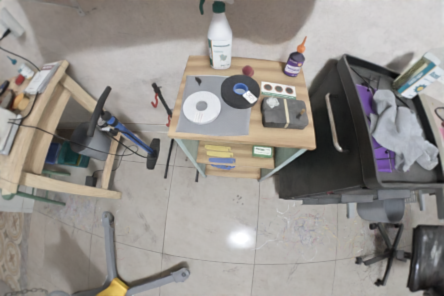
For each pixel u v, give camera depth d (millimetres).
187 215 997
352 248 891
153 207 1012
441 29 193
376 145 317
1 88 441
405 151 286
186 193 1041
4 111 298
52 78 428
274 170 705
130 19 371
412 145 291
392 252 735
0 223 890
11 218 922
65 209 988
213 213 1001
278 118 381
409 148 296
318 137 540
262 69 472
